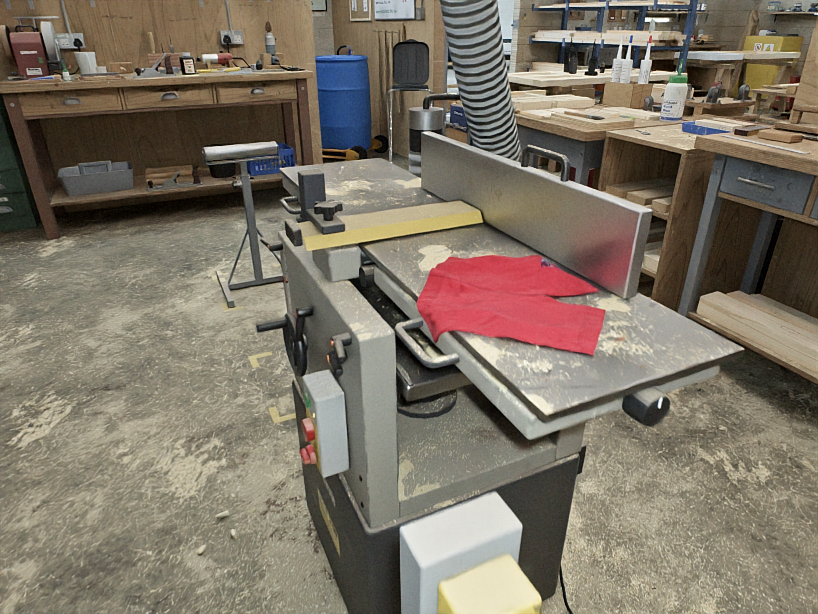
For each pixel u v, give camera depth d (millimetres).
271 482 1620
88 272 2987
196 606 1275
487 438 1083
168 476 1642
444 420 1132
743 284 2221
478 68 1015
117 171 3549
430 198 1167
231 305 2606
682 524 1477
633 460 1695
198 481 1624
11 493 1581
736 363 2170
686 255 2125
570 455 1097
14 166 3441
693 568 1357
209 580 1335
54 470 1664
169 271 2993
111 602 1283
